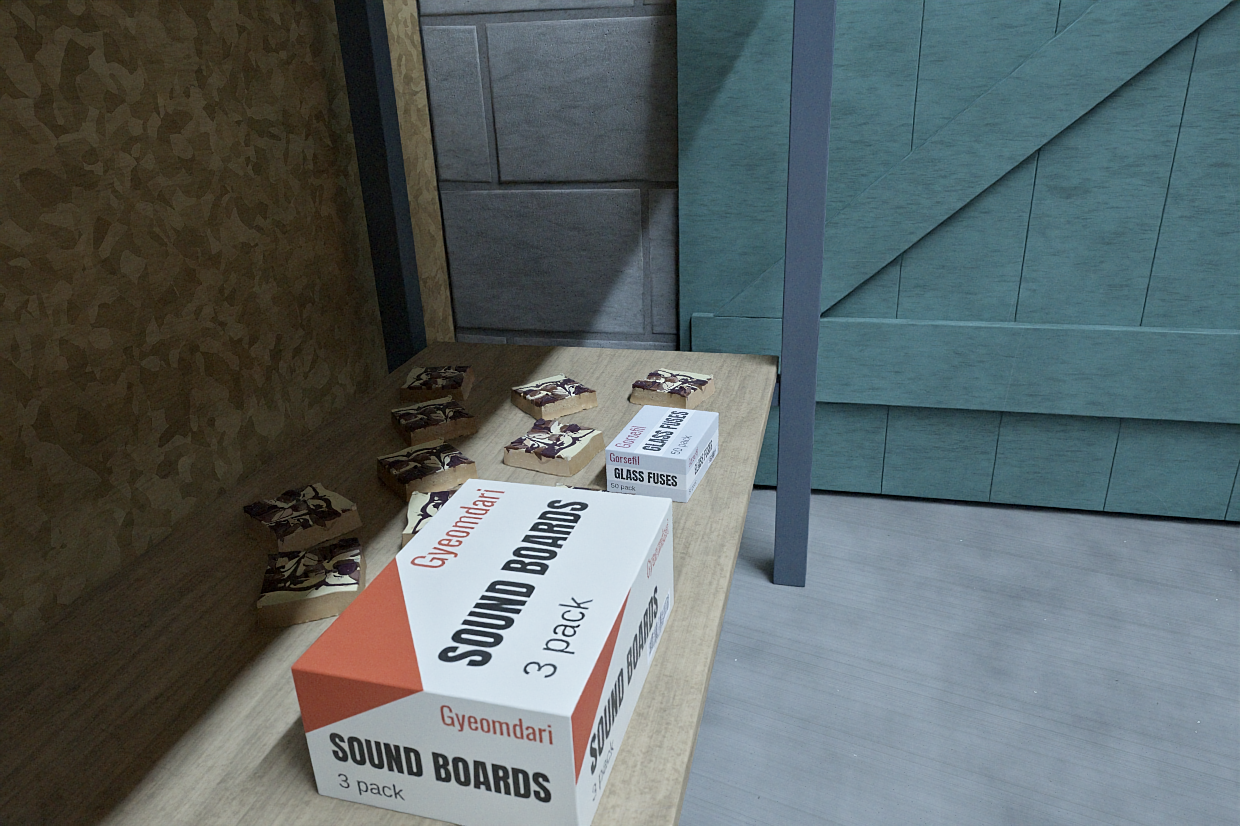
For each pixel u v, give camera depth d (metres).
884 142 1.099
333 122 1.031
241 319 0.891
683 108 1.141
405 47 1.188
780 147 1.131
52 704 0.513
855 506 1.276
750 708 0.897
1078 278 1.105
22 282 0.648
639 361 1.034
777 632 1.011
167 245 0.787
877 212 1.116
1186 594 1.048
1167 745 0.830
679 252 1.216
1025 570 1.108
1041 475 1.214
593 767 0.415
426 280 1.289
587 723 0.399
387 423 0.888
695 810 0.780
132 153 0.742
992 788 0.790
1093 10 0.978
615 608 0.444
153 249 0.771
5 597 0.650
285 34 0.934
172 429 0.806
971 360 1.159
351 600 0.582
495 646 0.419
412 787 0.420
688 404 0.884
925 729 0.861
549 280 1.322
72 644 0.566
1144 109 1.018
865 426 1.248
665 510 0.536
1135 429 1.160
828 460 1.282
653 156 1.215
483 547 0.504
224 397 0.872
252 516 0.679
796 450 1.023
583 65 1.190
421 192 1.258
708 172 1.165
